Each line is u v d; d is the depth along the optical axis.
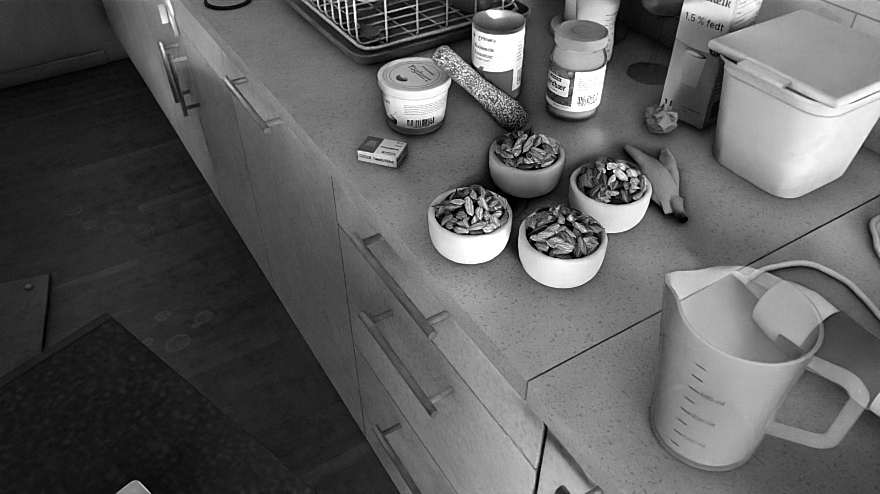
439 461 1.050
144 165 2.470
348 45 1.128
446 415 0.945
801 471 0.555
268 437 1.626
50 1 2.825
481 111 0.978
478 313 0.687
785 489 0.543
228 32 1.180
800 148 0.764
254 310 1.934
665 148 0.894
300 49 1.129
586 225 0.694
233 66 1.297
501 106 0.904
